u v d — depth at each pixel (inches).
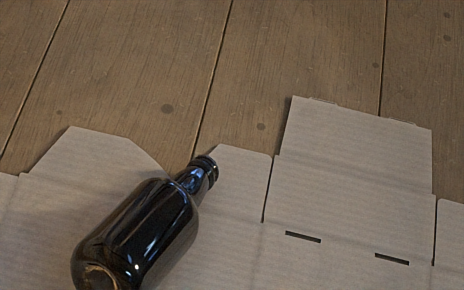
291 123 32.17
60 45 34.88
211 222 29.74
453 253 28.77
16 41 35.09
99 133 32.06
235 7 36.01
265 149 31.66
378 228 29.44
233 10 35.90
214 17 35.67
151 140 32.00
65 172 31.08
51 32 35.33
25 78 33.90
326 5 36.08
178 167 31.27
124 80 33.71
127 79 33.74
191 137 32.04
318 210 29.92
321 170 30.91
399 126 32.03
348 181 30.60
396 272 28.42
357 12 35.83
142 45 34.79
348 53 34.43
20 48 34.85
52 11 36.05
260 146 31.74
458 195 30.32
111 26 35.45
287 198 30.24
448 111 32.62
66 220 29.92
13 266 28.94
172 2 36.22
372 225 29.51
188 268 28.74
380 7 36.03
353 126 32.05
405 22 35.50
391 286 28.12
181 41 34.88
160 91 33.35
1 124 32.60
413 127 31.99
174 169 31.22
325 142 31.63
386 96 33.08
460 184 30.60
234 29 35.25
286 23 35.44
